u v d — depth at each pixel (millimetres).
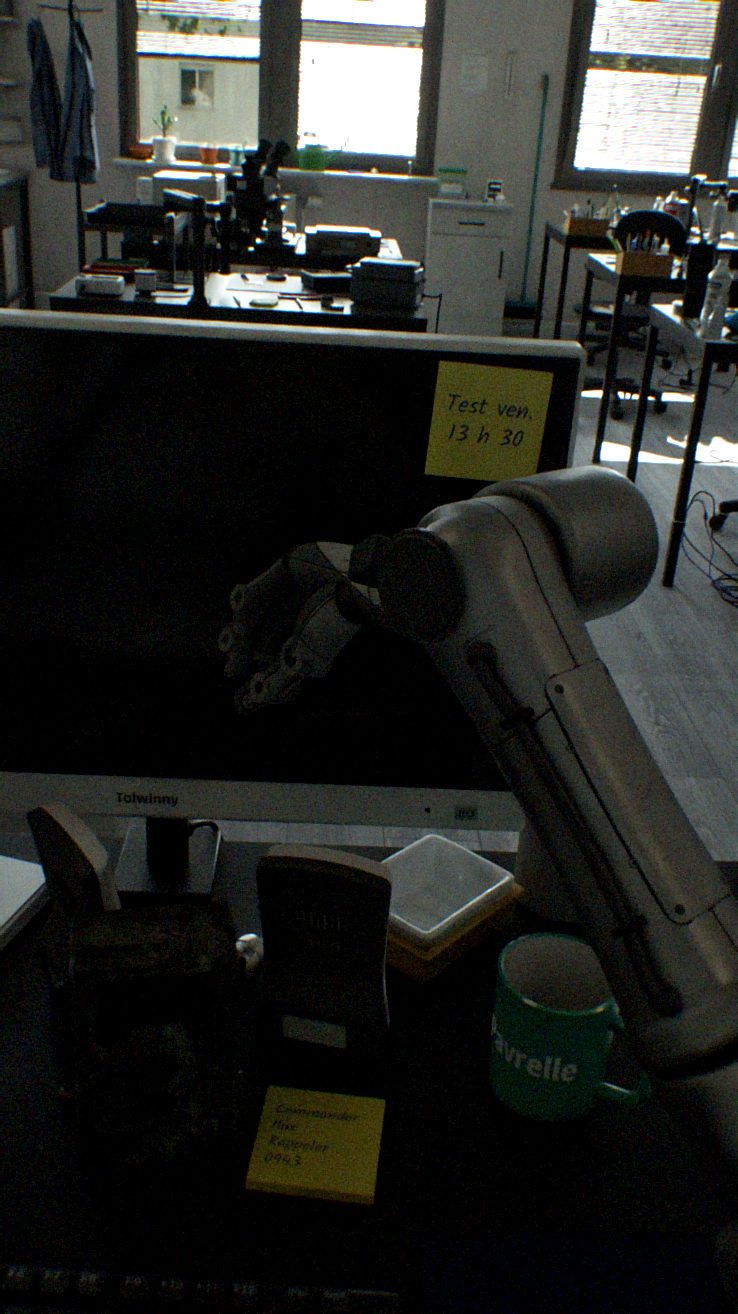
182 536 783
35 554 787
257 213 3852
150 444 758
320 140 6950
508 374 743
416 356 738
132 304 3560
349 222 7146
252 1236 699
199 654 819
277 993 812
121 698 832
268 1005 814
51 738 844
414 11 6689
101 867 761
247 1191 727
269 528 782
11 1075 800
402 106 6890
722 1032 478
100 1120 718
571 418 756
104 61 6772
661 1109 805
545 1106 779
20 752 848
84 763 853
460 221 6781
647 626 3499
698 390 3543
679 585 3815
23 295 7255
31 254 7117
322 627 677
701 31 6671
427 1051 841
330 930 789
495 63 6807
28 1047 824
